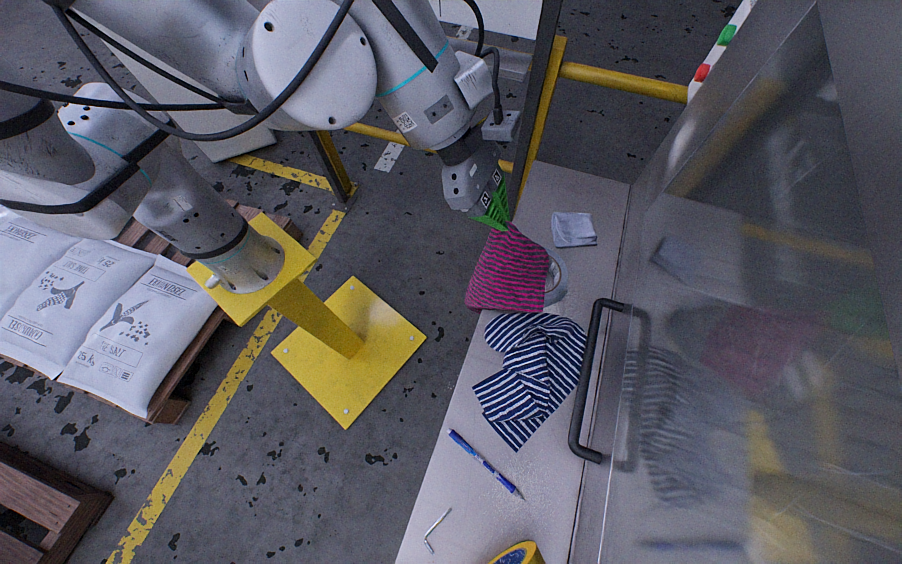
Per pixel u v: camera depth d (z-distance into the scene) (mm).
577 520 482
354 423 1403
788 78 322
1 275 1398
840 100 251
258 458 1345
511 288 580
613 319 601
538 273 580
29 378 1477
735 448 251
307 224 1842
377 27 300
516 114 375
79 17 296
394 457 1348
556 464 513
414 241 1797
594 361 582
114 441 1370
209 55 324
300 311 1008
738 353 279
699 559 252
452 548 467
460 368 1504
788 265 256
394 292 1665
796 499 197
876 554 154
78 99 264
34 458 1336
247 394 1452
